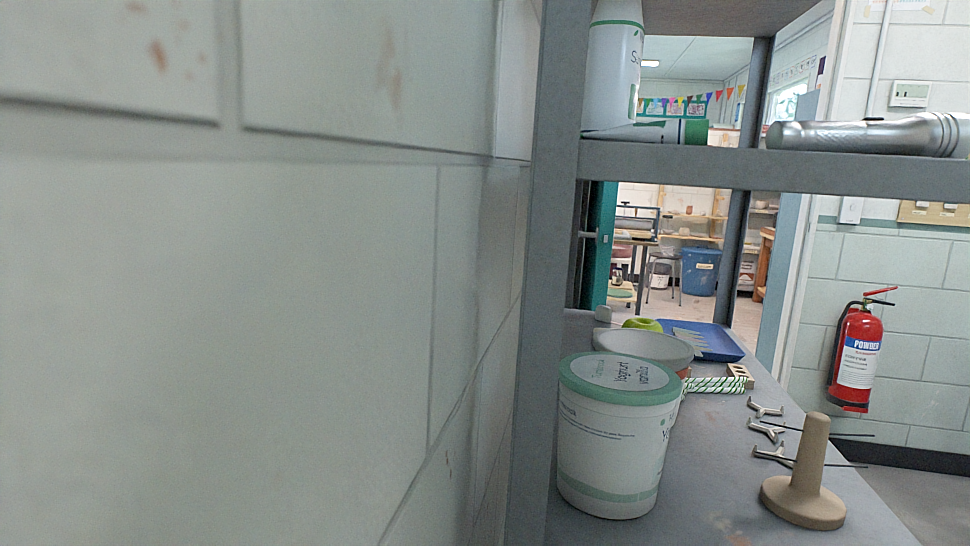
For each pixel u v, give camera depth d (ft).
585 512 1.823
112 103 0.338
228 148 0.450
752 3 3.089
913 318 7.504
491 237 1.805
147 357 0.385
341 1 0.621
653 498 1.837
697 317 15.546
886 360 7.667
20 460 0.301
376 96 0.746
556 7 1.302
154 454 0.400
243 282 0.487
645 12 3.388
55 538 0.327
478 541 2.174
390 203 0.837
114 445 0.363
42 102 0.295
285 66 0.521
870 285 7.517
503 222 2.046
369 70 0.715
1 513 0.293
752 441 2.384
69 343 0.324
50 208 0.305
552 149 1.366
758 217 18.717
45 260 0.305
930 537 6.364
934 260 7.323
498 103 1.702
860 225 7.396
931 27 6.830
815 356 7.819
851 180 1.274
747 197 4.014
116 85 0.339
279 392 0.566
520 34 2.034
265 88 0.493
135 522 0.388
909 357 7.608
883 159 1.255
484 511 2.271
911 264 7.380
